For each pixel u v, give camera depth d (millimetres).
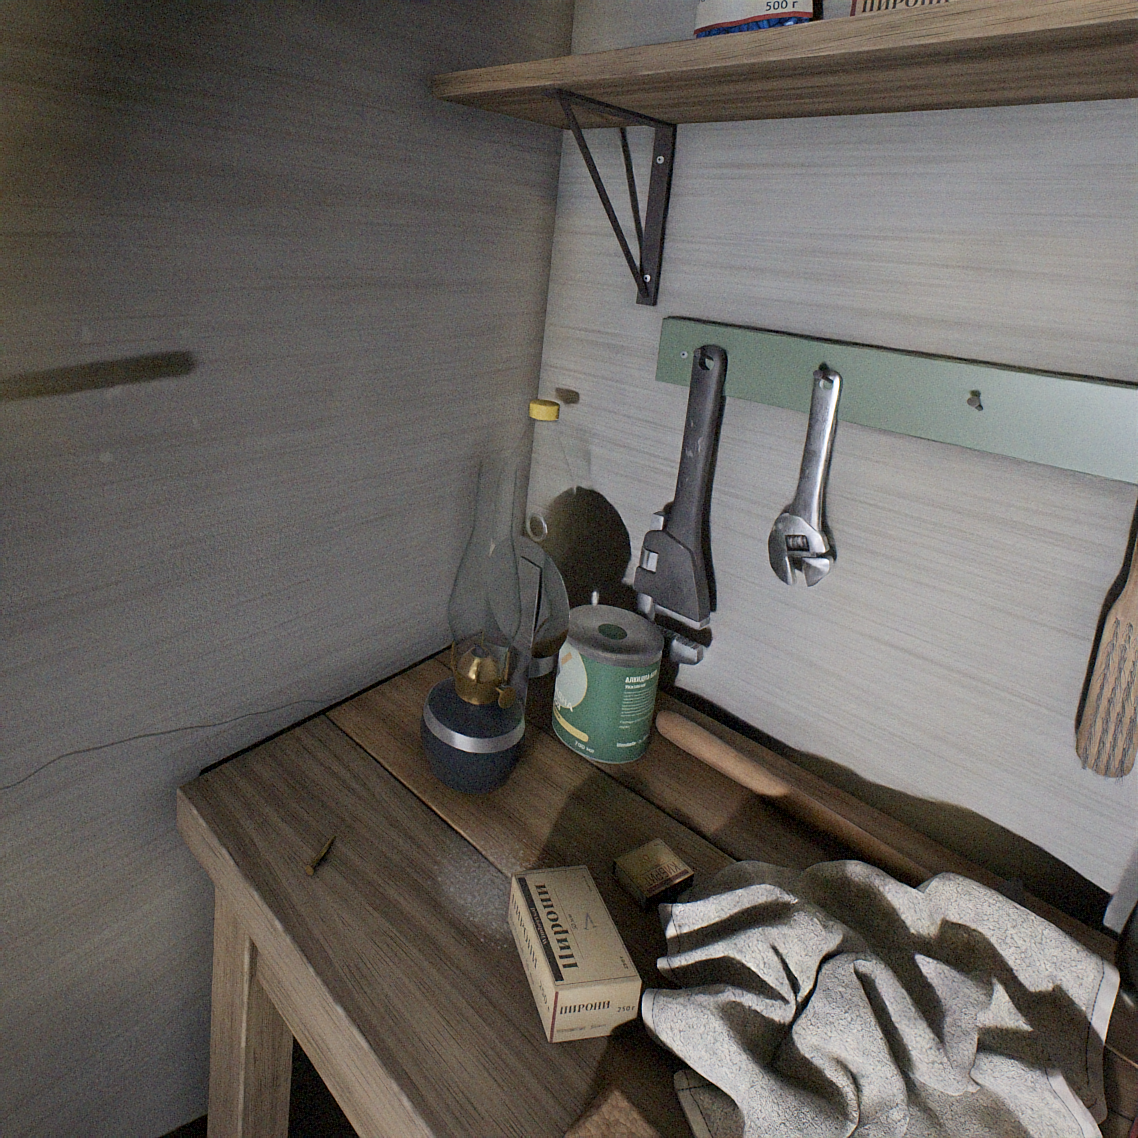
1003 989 485
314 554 724
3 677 533
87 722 585
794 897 493
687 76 540
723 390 728
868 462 664
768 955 455
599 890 560
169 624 623
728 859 595
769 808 652
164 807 650
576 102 660
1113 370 540
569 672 712
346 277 696
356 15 655
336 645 766
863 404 635
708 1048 417
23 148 487
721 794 666
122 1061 663
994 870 611
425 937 514
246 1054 638
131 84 529
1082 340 551
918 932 500
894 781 662
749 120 726
